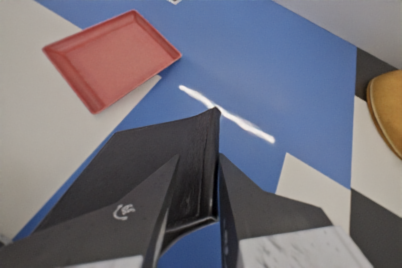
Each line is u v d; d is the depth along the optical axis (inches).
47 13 12.94
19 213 7.63
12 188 7.96
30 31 11.93
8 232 7.29
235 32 16.75
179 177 3.69
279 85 14.74
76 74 10.77
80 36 11.72
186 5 17.04
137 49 12.87
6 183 7.99
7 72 10.32
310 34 19.51
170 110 11.48
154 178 2.76
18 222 7.49
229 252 2.04
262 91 14.01
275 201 2.37
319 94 15.30
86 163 9.05
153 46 13.35
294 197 10.60
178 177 3.69
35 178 8.31
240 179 2.91
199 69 13.64
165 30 14.81
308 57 17.45
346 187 11.68
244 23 17.75
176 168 3.37
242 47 15.96
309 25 20.36
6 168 8.24
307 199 10.72
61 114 9.89
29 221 7.58
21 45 11.31
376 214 11.25
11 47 11.09
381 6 15.84
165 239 3.49
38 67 10.87
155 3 16.16
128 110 10.85
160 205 2.14
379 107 14.74
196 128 4.89
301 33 19.20
